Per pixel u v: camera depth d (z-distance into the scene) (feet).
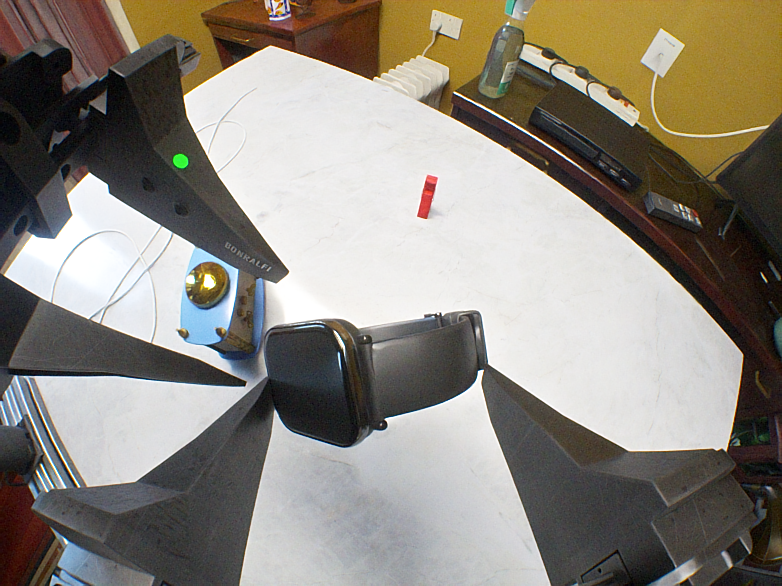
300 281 1.208
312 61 1.862
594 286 1.292
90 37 1.601
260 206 1.335
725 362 1.180
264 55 1.906
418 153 1.517
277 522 0.860
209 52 3.257
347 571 0.809
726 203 1.697
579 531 0.181
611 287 1.298
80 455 0.826
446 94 3.459
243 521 0.242
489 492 0.946
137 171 0.241
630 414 1.067
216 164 1.429
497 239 1.344
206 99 1.667
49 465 0.677
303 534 0.852
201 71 3.383
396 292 1.216
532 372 1.125
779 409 1.401
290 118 1.585
